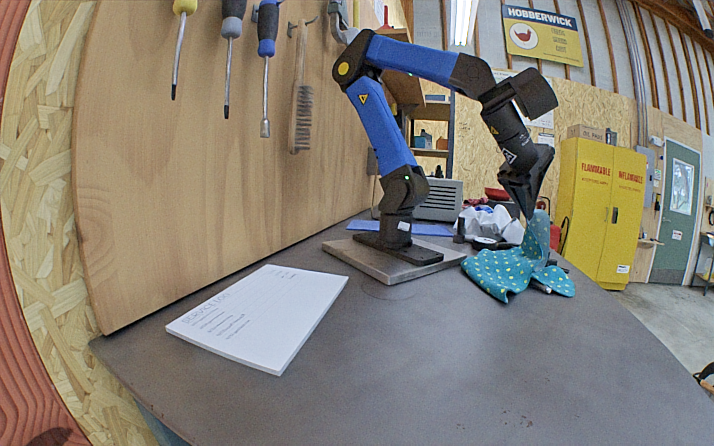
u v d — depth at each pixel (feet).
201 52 0.860
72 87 0.450
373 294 1.166
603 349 0.632
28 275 0.388
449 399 0.564
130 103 0.635
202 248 1.062
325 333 0.858
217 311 0.893
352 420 0.512
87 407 0.515
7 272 0.313
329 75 2.053
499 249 1.942
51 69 0.354
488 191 8.258
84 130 0.500
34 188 0.400
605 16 5.803
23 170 0.353
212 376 0.597
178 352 0.660
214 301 0.962
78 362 0.528
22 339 0.334
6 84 0.218
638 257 7.475
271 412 0.514
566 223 7.699
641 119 6.380
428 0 8.813
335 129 2.323
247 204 1.333
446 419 0.502
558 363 0.628
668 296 5.784
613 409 0.380
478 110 9.071
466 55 1.129
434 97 5.639
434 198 2.899
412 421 0.505
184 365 0.613
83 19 0.383
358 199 3.227
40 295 0.425
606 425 0.344
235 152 1.192
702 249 5.490
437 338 0.835
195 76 0.870
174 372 0.576
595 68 6.999
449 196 2.849
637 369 0.474
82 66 0.435
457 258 1.553
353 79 1.553
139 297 0.760
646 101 6.199
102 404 0.583
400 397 0.583
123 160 0.659
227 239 1.213
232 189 1.210
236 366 0.653
